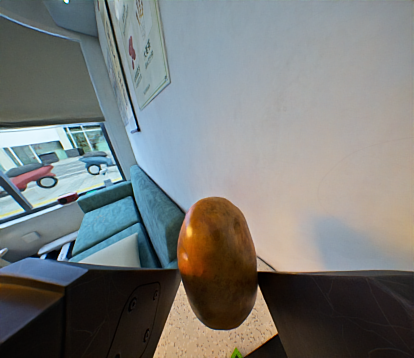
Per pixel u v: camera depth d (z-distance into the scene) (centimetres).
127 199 123.4
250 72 12.6
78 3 63.4
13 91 67.8
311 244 13.6
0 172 75.6
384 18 5.5
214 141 21.3
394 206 7.5
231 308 5.6
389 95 6.2
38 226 92.8
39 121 77.1
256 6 9.7
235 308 5.7
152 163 70.8
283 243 17.0
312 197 12.1
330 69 7.9
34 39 68.0
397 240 7.8
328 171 10.3
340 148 9.1
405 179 6.7
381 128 7.0
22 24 64.2
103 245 70.0
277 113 12.1
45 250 87.1
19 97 69.9
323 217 11.8
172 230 43.4
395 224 7.6
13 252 83.9
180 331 13.6
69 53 81.2
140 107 50.0
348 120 8.2
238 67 13.4
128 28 33.0
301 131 11.0
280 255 18.1
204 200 8.6
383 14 5.5
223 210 8.0
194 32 16.1
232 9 11.2
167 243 44.1
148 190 68.5
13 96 68.2
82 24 76.8
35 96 75.2
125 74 54.3
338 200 10.3
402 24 5.3
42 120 78.2
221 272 6.0
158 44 23.5
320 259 13.2
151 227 68.1
